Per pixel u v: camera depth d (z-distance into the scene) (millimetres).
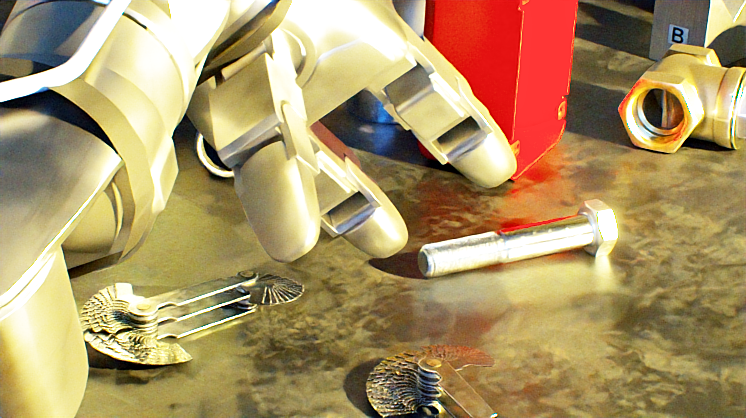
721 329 847
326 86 701
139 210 518
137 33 552
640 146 1038
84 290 850
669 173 1010
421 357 785
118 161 509
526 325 840
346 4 681
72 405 511
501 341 825
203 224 921
